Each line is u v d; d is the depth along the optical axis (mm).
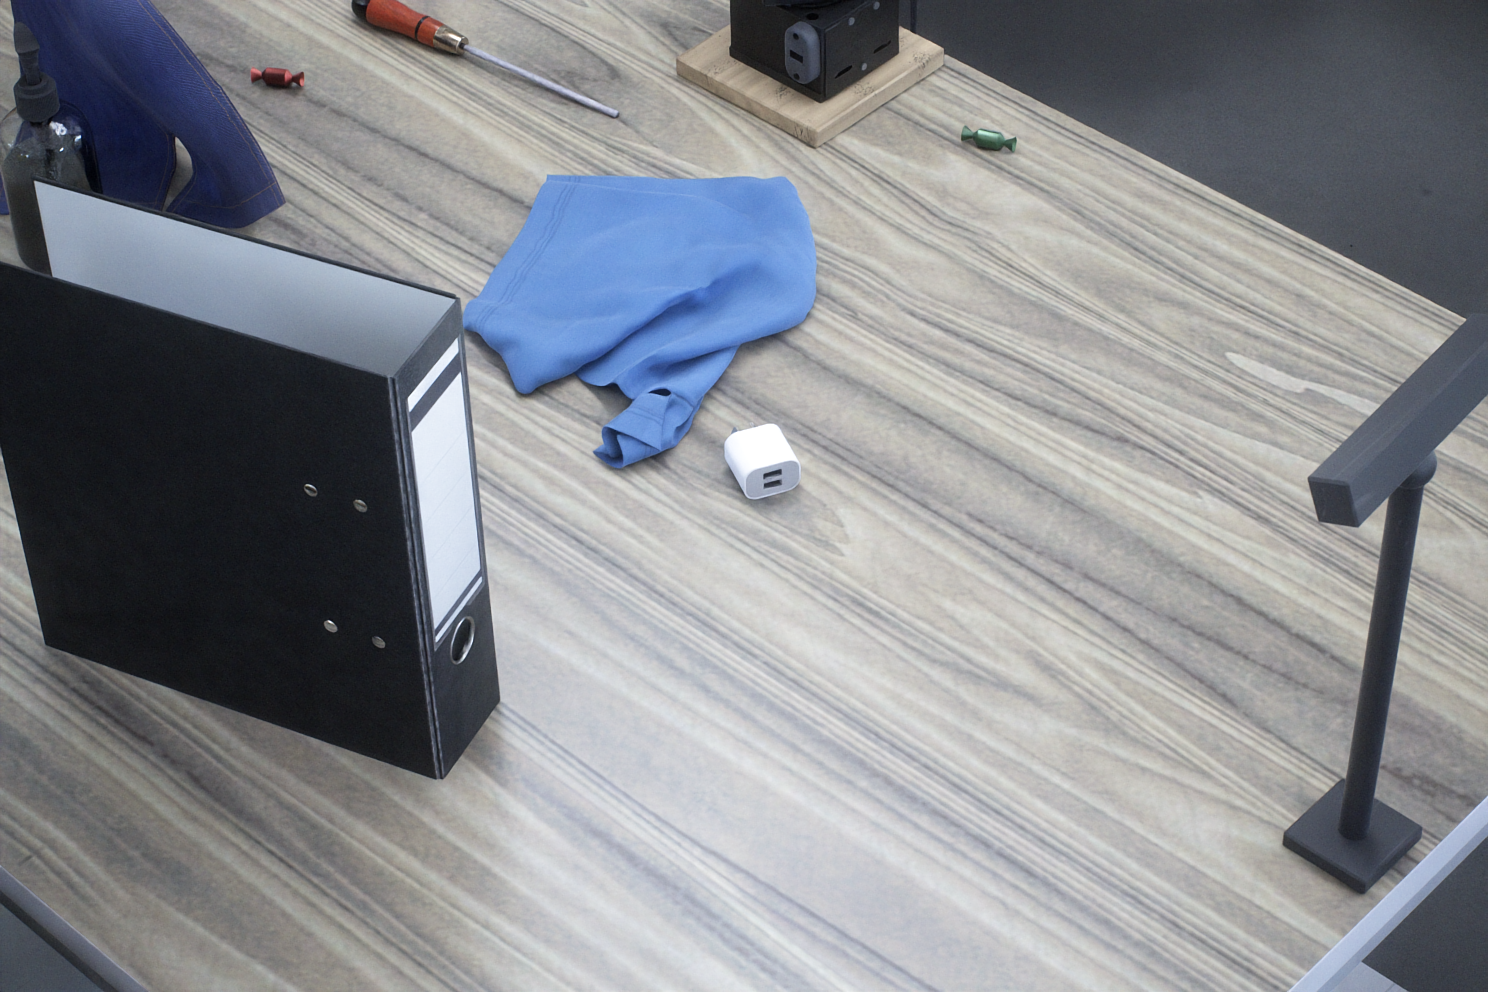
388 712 1975
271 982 1882
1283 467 2191
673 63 2550
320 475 1861
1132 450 2207
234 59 2568
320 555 1907
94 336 1871
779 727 2025
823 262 2363
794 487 2186
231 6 2624
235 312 1924
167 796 1991
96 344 1875
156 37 2331
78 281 1968
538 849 1955
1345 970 1951
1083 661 2061
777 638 2082
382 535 1871
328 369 1801
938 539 2146
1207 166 3870
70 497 1978
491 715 2037
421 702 1954
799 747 2012
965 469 2196
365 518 1868
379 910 1922
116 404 1901
